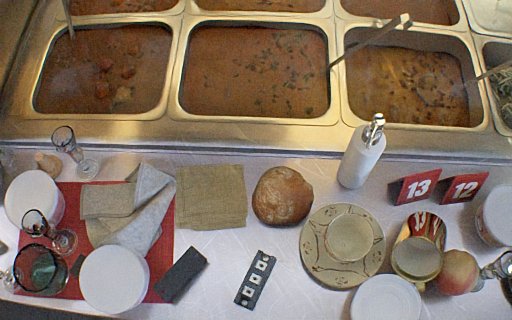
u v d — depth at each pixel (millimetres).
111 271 632
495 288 660
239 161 762
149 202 721
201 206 726
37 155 714
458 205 722
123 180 750
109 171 757
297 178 700
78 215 723
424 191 702
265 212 681
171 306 664
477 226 697
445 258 624
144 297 667
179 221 718
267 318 656
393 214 719
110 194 728
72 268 674
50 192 684
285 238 707
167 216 722
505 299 651
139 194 709
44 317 1445
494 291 658
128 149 774
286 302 665
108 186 734
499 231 647
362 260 678
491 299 653
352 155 634
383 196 732
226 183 741
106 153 772
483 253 686
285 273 684
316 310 659
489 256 683
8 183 750
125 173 756
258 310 661
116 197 727
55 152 774
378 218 717
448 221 711
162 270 685
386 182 742
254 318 656
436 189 735
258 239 707
